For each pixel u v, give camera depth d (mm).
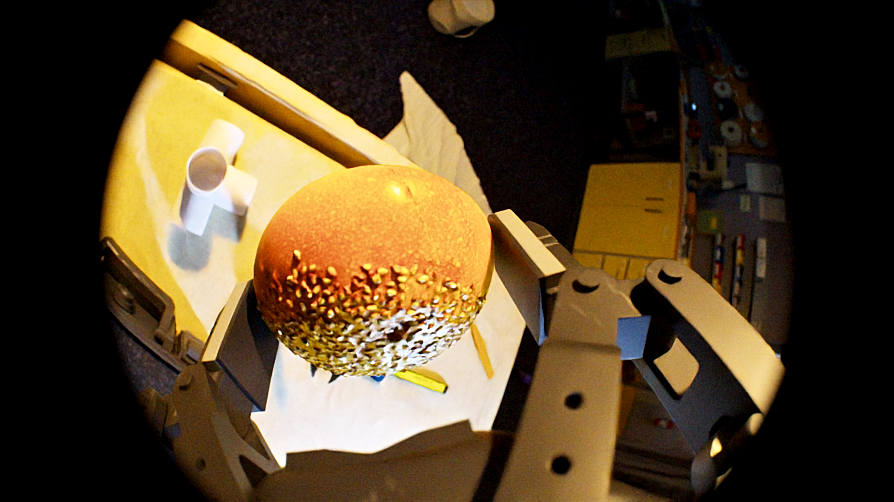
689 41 2747
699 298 52
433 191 75
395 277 70
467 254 81
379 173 72
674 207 1950
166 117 204
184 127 221
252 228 285
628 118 2676
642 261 2000
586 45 2722
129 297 166
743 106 2120
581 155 2631
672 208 1957
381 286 70
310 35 1011
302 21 973
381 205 68
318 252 66
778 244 1693
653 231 2010
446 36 1483
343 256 66
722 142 1834
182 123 218
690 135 2302
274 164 295
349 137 363
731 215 2093
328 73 1096
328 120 342
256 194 285
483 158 1750
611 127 3185
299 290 68
